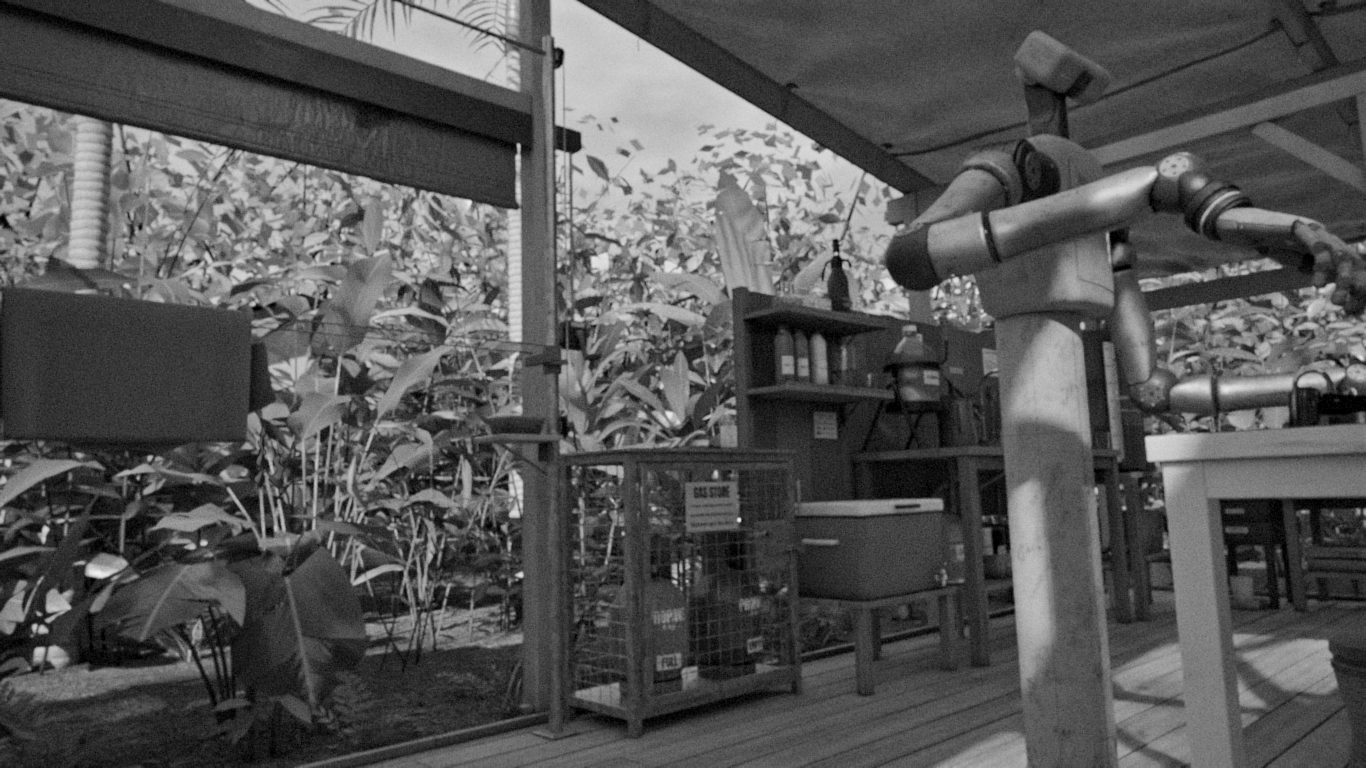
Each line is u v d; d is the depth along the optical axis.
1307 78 3.614
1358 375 1.600
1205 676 0.844
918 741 2.611
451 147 3.026
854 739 2.651
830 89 4.180
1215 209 1.037
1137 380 1.801
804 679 3.502
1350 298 0.938
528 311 3.161
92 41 2.339
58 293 1.986
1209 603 0.845
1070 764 1.524
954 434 3.847
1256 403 1.698
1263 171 4.582
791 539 3.275
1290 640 4.009
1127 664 3.598
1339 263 0.933
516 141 3.158
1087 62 1.637
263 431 4.895
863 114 4.411
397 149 2.891
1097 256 1.615
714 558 3.226
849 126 4.590
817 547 3.421
